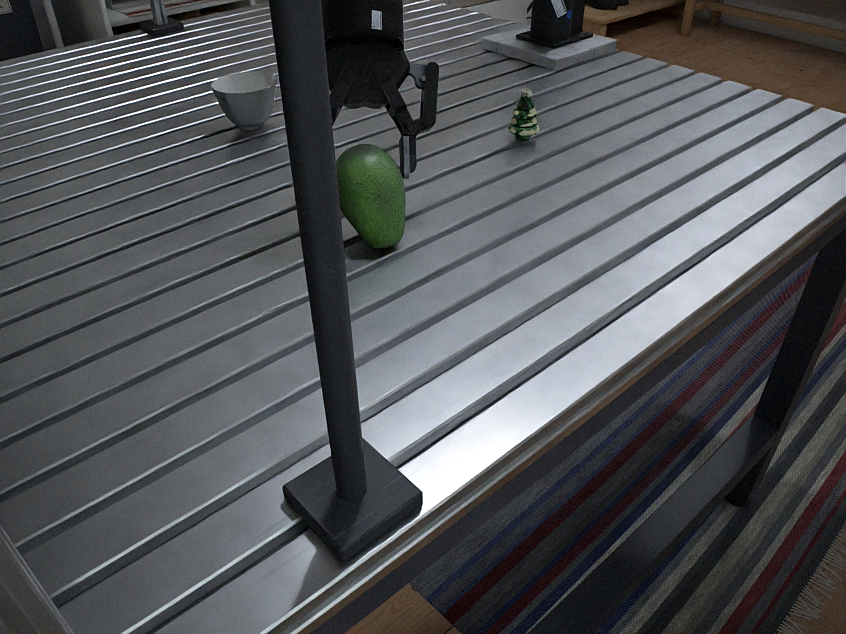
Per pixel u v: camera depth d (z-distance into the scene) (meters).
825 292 0.949
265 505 0.405
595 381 0.486
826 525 1.209
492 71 1.016
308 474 0.408
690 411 1.441
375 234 0.606
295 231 0.655
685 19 3.601
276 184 0.732
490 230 0.651
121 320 0.548
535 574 1.148
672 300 0.560
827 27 3.237
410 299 0.565
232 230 0.660
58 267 0.611
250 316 0.550
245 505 0.405
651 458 1.343
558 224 0.659
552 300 0.571
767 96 0.932
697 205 0.686
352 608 0.405
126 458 0.434
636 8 3.608
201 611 0.352
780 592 1.110
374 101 0.618
